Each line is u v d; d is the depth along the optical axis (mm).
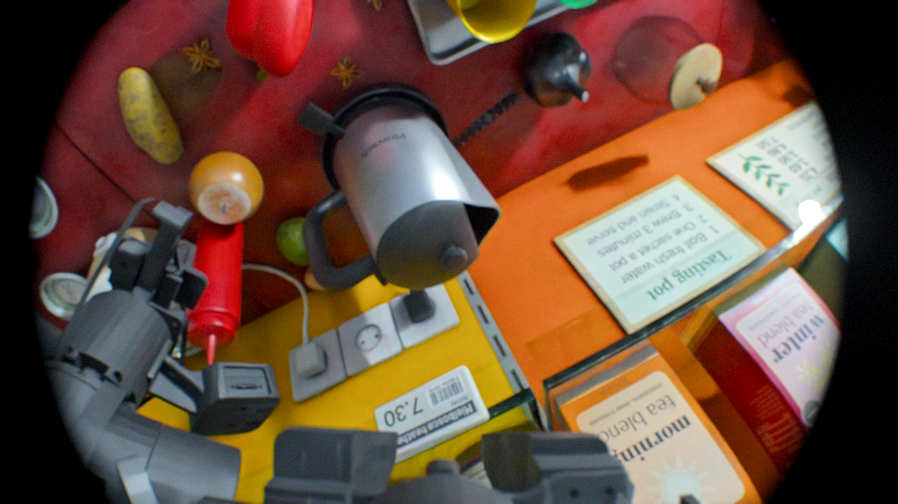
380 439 154
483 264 526
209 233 407
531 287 481
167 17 283
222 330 340
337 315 551
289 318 577
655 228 467
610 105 541
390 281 343
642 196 504
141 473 126
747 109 549
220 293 354
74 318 146
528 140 536
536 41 429
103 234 397
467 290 506
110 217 387
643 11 442
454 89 439
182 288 212
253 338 575
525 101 486
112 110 314
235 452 168
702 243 434
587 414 214
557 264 490
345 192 387
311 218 405
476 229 372
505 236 545
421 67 406
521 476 129
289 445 120
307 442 120
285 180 445
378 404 448
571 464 111
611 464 110
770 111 531
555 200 557
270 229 487
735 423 319
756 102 552
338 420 450
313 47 352
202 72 328
